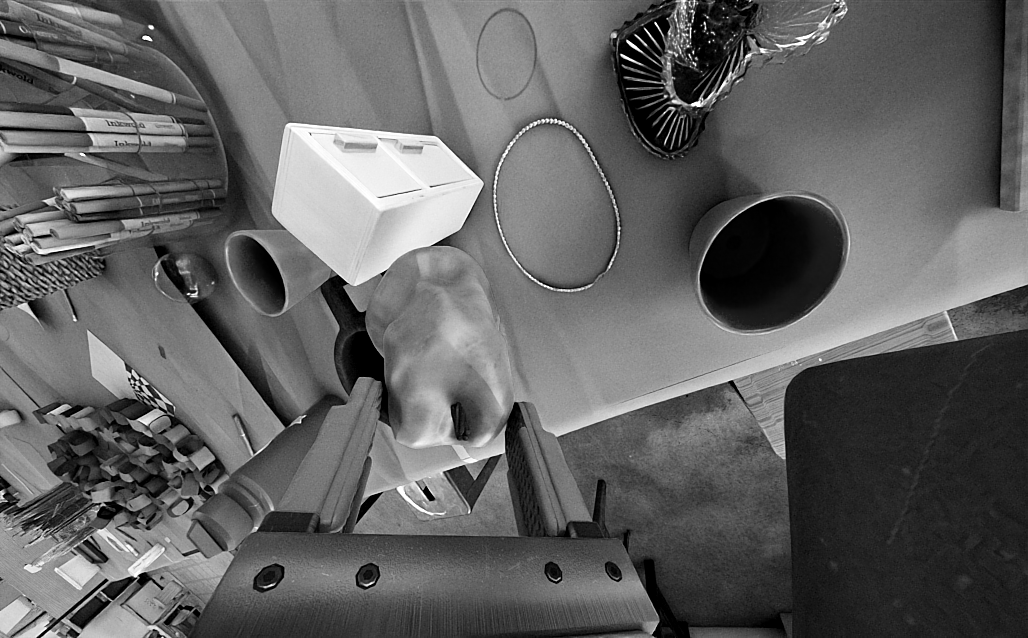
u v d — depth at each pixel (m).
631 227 0.357
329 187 0.207
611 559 0.083
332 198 0.210
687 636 1.974
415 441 0.145
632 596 0.076
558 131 0.338
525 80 0.328
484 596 0.066
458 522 2.312
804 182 0.299
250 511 0.466
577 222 0.371
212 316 0.646
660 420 1.480
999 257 0.282
